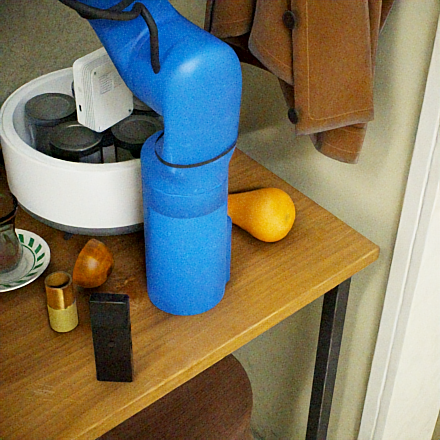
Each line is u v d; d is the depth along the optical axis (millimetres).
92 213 995
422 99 963
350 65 854
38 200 1002
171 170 821
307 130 884
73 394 858
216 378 1278
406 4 924
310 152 1152
